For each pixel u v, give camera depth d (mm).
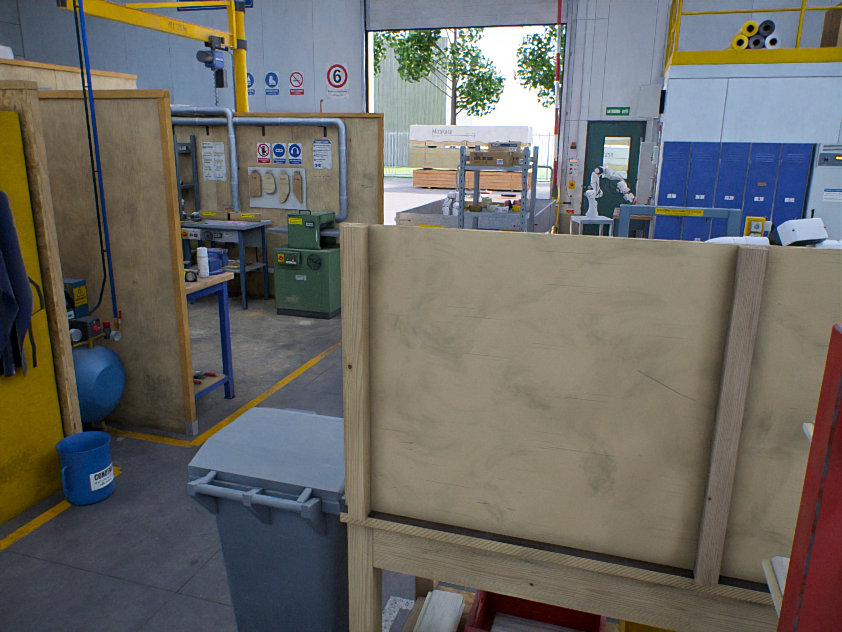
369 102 11508
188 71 12395
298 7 11462
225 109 7002
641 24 9946
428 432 1552
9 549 2946
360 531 1649
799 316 1251
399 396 1551
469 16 10594
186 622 2519
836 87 7147
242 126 7150
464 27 10662
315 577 1909
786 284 1244
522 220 5059
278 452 1903
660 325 1332
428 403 1533
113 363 3800
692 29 9762
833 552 721
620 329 1358
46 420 3322
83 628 2482
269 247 7418
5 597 2642
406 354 1519
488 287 1421
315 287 6629
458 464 1549
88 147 3789
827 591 734
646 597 1464
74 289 3869
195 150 7367
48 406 3326
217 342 5915
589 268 1347
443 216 7467
